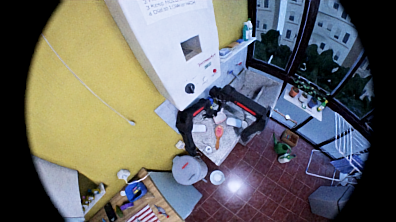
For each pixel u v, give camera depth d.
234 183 1.180
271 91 1.067
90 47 0.191
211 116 0.874
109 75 0.304
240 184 1.149
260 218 0.736
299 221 0.442
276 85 1.071
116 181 0.550
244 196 1.022
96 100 0.297
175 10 0.194
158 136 0.730
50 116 0.125
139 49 0.229
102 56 0.246
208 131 0.863
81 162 0.283
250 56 1.186
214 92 0.552
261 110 0.391
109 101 0.350
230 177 1.249
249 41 0.818
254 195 0.989
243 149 1.459
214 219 0.891
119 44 0.274
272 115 1.618
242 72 1.287
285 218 0.586
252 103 0.418
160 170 1.026
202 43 0.332
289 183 0.905
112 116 0.389
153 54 0.232
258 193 0.990
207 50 0.371
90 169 0.339
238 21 0.711
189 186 1.164
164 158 0.958
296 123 1.158
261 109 0.394
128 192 0.558
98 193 0.354
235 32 0.772
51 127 0.132
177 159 1.008
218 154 0.727
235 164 1.351
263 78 1.190
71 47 0.132
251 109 0.410
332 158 0.716
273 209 0.757
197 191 1.178
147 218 0.450
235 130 0.812
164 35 0.222
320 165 0.806
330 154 0.772
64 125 0.189
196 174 0.875
